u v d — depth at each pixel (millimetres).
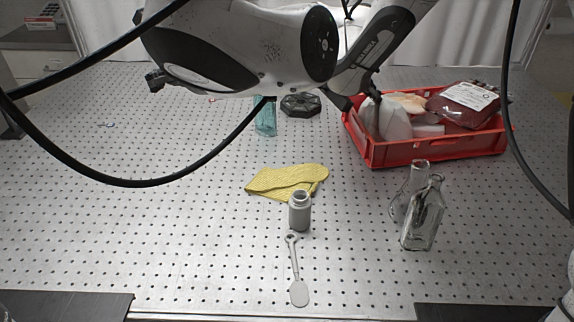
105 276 712
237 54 323
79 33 1401
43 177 936
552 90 2181
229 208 852
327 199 875
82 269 724
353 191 896
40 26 1695
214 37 305
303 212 763
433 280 705
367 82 705
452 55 1423
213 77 328
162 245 770
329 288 692
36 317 620
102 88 1306
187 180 927
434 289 690
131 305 665
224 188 905
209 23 301
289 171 947
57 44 1594
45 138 259
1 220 824
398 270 722
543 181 924
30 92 254
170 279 707
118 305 637
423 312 627
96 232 797
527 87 1312
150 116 1162
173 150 1024
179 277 710
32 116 1162
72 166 279
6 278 709
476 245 770
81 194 888
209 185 913
